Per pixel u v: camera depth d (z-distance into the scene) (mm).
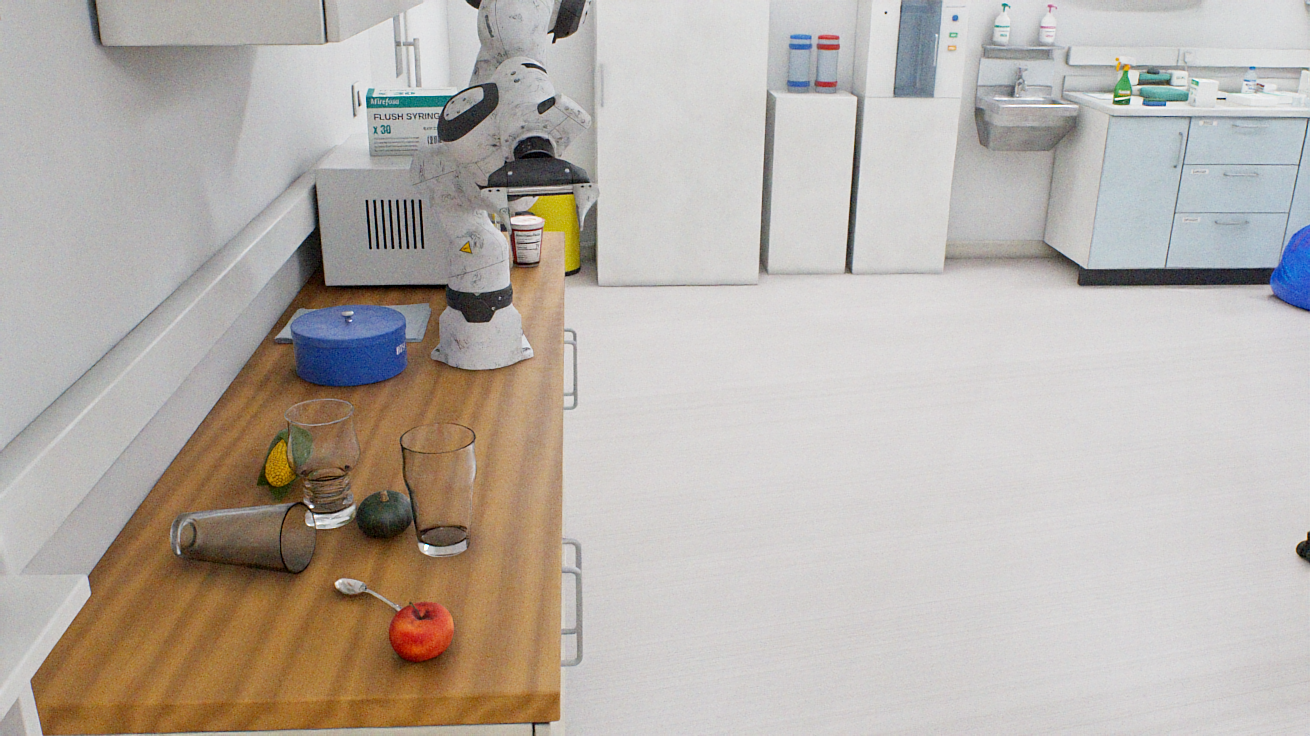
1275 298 5627
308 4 1428
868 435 4023
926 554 3251
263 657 1237
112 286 1485
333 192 2419
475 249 1996
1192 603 3019
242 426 1814
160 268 1661
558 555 1450
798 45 5624
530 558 1442
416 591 1366
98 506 1431
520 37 1760
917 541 3320
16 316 1224
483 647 1261
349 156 2528
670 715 2568
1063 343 4959
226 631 1282
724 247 5643
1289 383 4538
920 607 2993
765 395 4362
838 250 5885
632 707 2594
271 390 1957
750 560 3211
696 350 4824
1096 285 5790
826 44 5635
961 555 3247
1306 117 5484
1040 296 5607
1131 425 4128
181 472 1657
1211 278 5818
